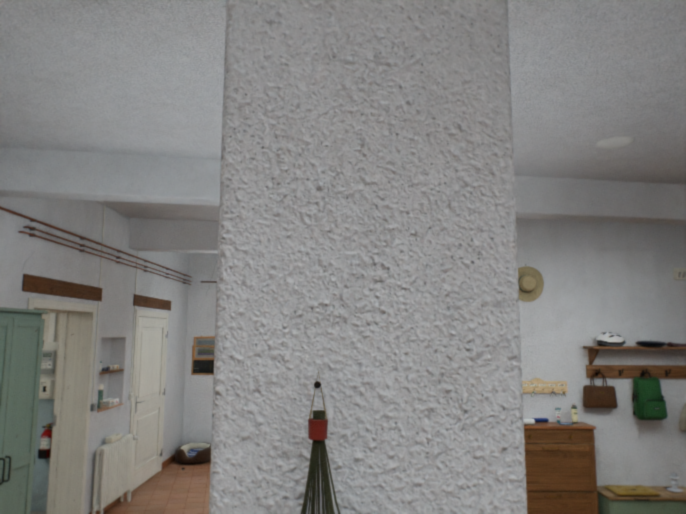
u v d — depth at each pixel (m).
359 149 0.752
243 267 0.733
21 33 2.405
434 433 0.701
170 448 8.073
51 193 3.934
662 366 5.354
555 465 5.002
